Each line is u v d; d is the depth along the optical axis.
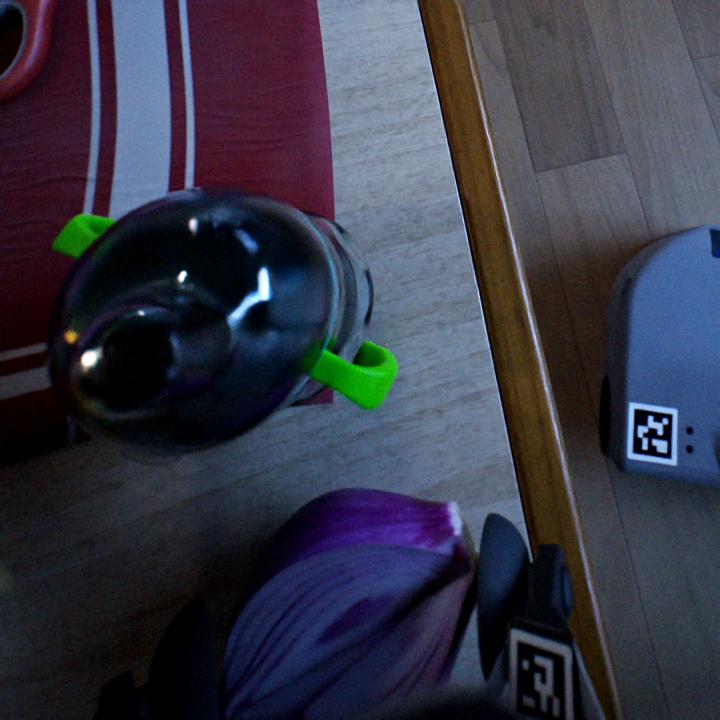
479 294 0.278
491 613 0.193
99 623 0.239
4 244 0.272
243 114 0.291
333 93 0.296
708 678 0.873
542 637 0.176
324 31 0.305
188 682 0.177
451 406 0.261
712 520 0.921
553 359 0.969
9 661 0.236
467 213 0.284
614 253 1.016
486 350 0.267
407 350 0.266
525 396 0.263
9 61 0.294
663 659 0.876
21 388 0.258
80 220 0.207
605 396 0.914
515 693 0.177
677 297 0.846
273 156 0.286
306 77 0.297
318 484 0.252
